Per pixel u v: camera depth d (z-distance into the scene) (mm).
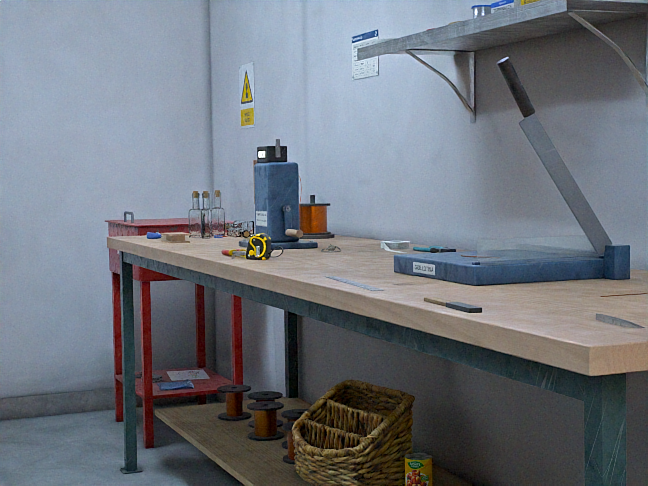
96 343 5314
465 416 3266
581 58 2685
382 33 3679
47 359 5231
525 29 2680
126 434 4199
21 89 5125
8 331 5157
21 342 5181
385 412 3254
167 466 4290
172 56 5385
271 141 4695
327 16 4096
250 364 5059
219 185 5390
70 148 5222
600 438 1492
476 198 3161
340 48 3999
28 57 5130
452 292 2093
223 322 5412
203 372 5082
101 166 5281
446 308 1850
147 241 3865
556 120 2789
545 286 2176
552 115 2804
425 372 3487
